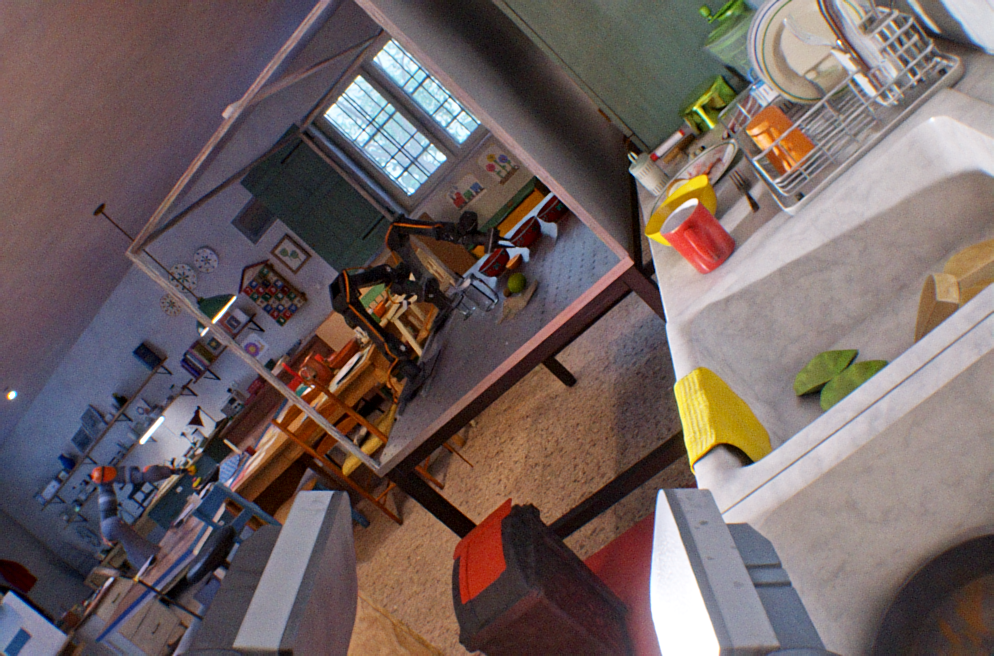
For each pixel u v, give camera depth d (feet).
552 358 13.416
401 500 16.298
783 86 4.410
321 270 24.107
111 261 21.316
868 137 3.949
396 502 16.457
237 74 17.444
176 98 14.792
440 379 9.412
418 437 8.469
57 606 28.773
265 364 25.105
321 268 24.081
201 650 0.276
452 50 7.537
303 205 22.551
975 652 2.238
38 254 14.570
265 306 24.528
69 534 29.654
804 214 3.833
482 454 14.589
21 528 29.754
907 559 2.531
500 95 7.709
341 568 0.376
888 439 2.385
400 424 9.361
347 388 15.502
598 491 8.638
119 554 27.136
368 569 14.860
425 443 8.533
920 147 3.586
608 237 7.266
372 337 9.875
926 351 2.454
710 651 0.291
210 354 25.429
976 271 3.179
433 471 16.049
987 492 2.404
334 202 22.685
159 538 29.113
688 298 4.352
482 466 14.157
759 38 4.519
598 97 7.372
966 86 3.518
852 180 3.698
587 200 7.481
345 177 12.717
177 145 17.802
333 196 22.662
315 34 21.273
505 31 10.043
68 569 29.705
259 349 25.407
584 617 7.103
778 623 0.309
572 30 7.152
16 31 7.628
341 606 0.374
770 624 0.290
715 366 3.775
